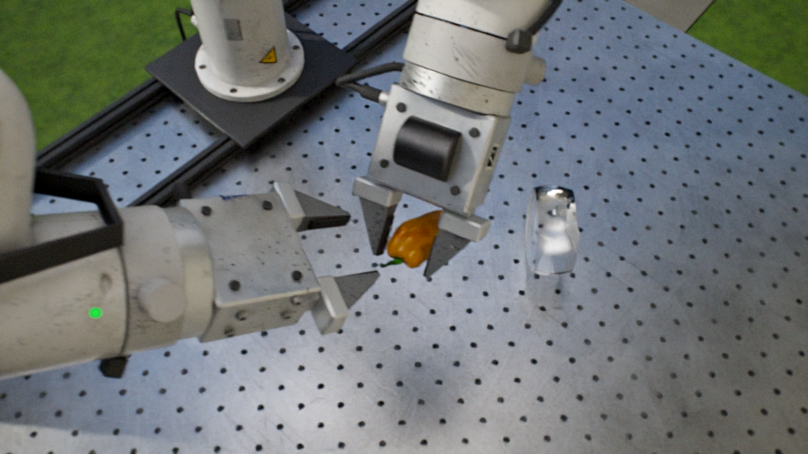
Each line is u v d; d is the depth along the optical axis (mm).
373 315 690
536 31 401
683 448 619
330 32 911
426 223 477
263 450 619
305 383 652
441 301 698
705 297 701
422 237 472
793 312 692
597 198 767
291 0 918
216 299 362
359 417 635
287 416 635
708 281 711
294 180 780
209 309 363
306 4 940
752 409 639
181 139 813
